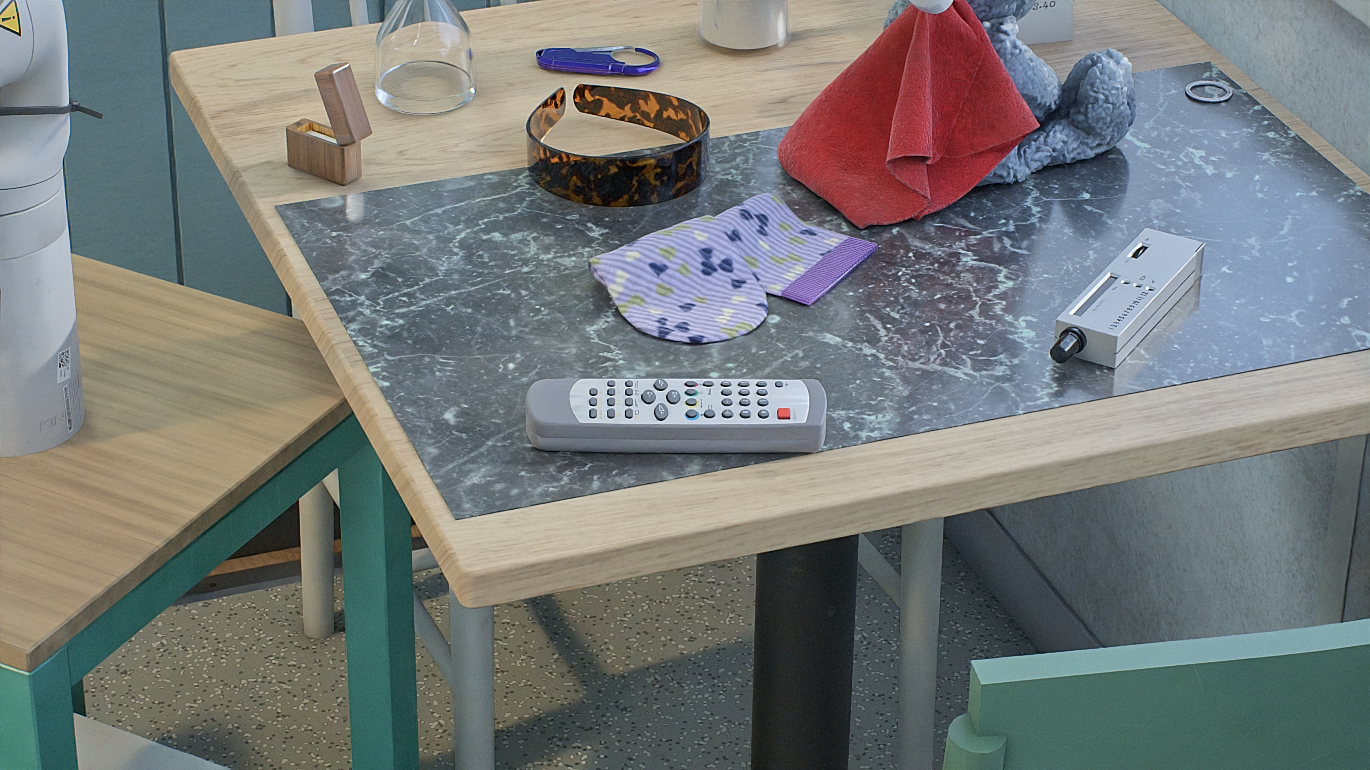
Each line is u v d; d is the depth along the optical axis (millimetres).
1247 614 2608
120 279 2322
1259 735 1488
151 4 2821
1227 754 1490
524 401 1917
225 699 2920
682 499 1829
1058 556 2933
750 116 2248
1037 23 2348
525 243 2084
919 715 2735
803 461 1865
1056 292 2037
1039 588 2971
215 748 2858
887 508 1843
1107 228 2111
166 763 2424
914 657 2707
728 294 2021
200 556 2078
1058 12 2350
